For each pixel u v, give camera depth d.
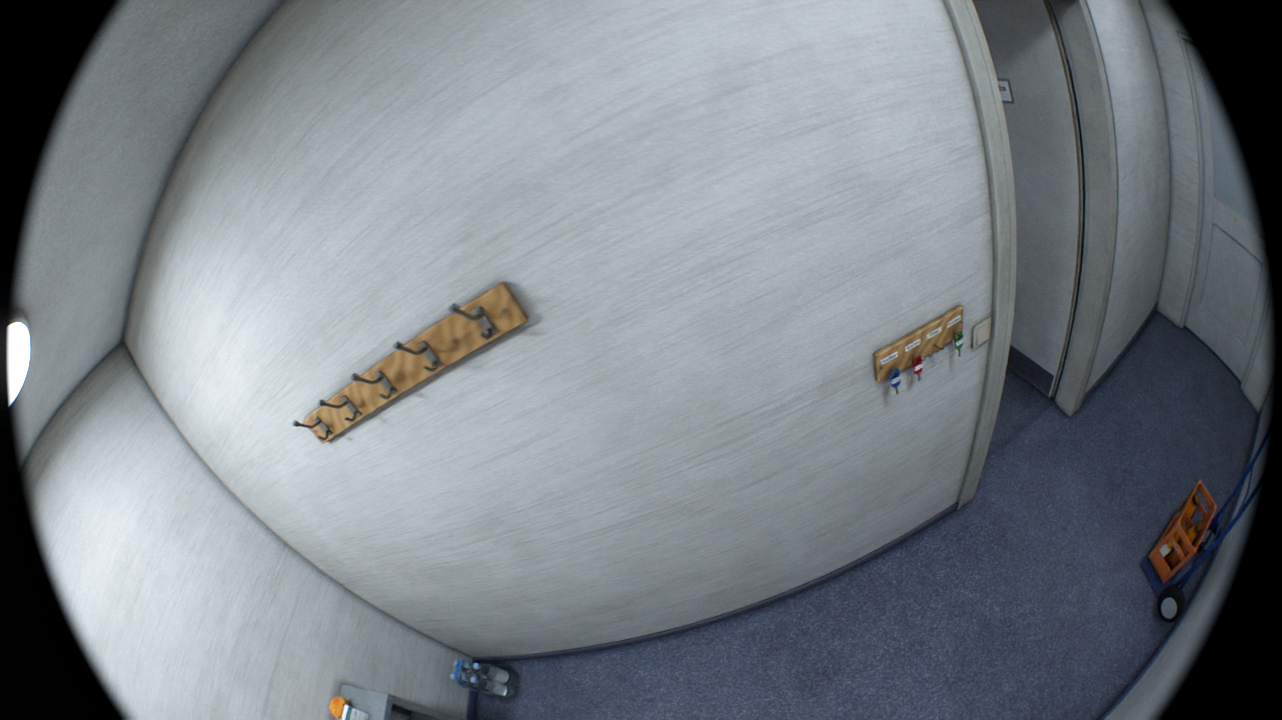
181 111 0.271
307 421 0.756
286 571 1.013
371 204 0.559
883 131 0.570
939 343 0.816
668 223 0.643
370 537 1.036
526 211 0.609
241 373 0.682
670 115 0.550
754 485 1.010
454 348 0.701
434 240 0.612
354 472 0.876
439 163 0.547
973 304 0.784
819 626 1.282
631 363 0.776
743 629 1.430
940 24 0.437
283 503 0.946
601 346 0.751
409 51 0.436
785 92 0.536
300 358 0.688
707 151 0.585
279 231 0.542
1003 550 1.042
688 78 0.520
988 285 0.759
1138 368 0.950
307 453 0.832
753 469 0.974
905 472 1.097
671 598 1.334
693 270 0.690
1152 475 0.601
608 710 1.308
